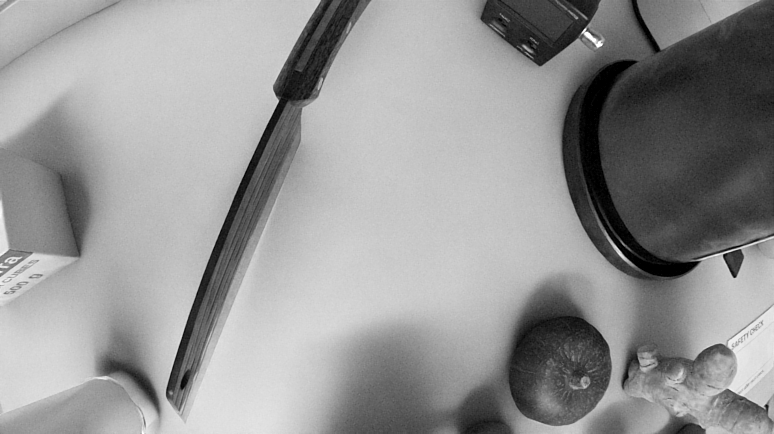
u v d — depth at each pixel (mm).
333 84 274
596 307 269
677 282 279
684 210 190
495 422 251
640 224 230
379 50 281
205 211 254
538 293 266
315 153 266
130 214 248
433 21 289
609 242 254
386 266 260
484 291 263
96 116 254
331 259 257
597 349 216
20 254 170
